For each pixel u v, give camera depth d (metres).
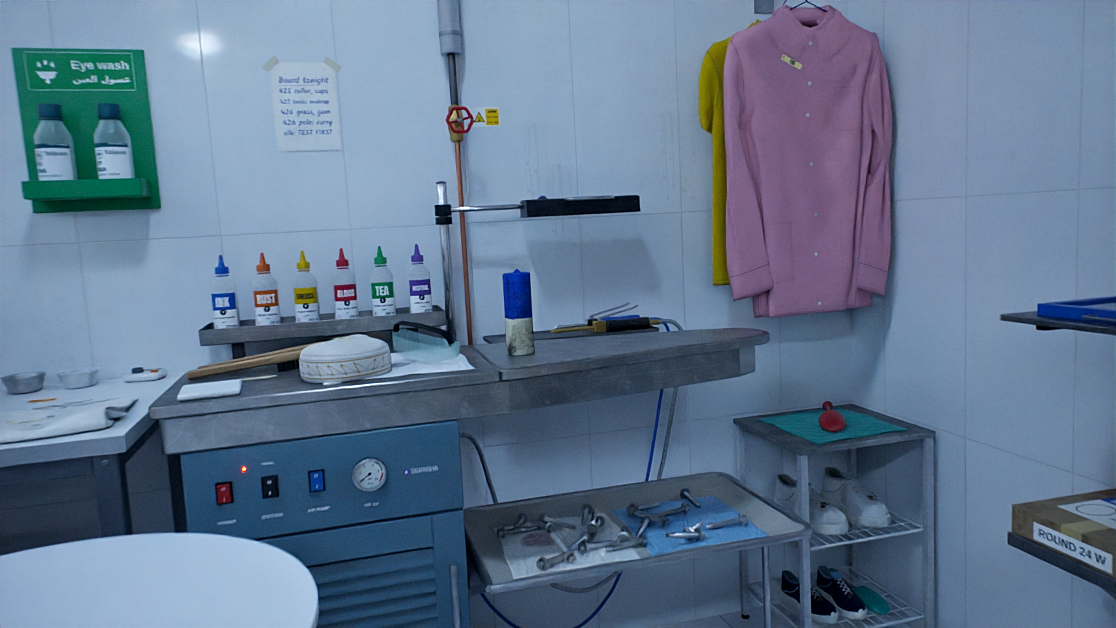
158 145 1.849
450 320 1.982
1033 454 1.798
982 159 1.869
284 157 1.924
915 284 2.117
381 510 1.465
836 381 2.404
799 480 1.980
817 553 2.443
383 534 1.471
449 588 1.514
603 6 2.101
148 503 1.916
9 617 0.971
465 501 2.127
